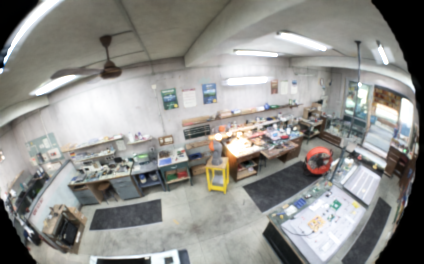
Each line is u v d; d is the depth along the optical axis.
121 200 2.687
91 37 0.694
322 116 3.889
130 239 1.802
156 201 2.675
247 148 2.895
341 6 0.179
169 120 2.930
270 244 1.402
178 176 2.989
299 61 2.991
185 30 1.122
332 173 1.709
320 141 4.022
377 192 1.415
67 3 0.218
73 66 1.131
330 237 0.828
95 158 2.678
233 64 2.864
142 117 2.723
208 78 2.833
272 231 1.433
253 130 3.579
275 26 0.551
